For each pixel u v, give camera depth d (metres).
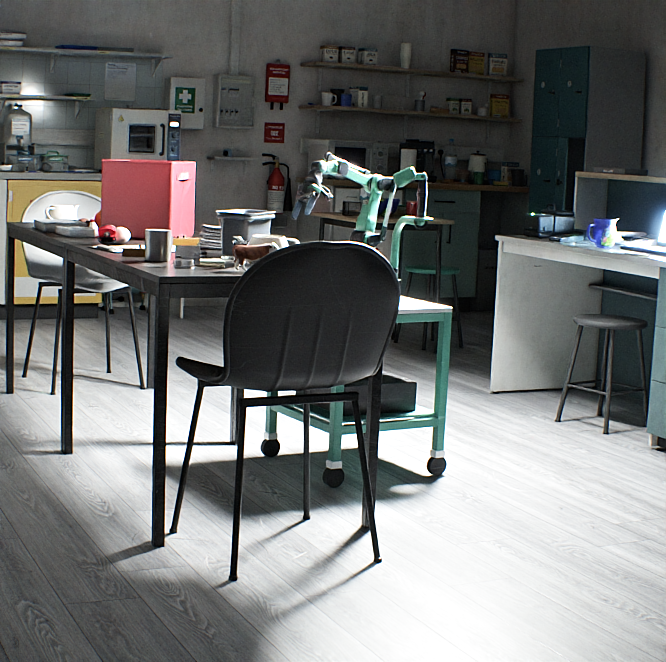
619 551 3.503
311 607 2.988
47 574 3.113
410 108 9.106
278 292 3.075
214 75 8.437
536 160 8.270
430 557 3.407
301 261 3.062
